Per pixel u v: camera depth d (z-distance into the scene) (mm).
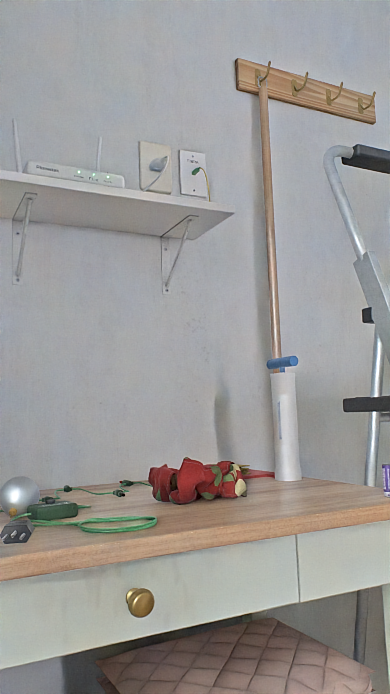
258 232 1475
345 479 1504
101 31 1343
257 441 1397
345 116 1654
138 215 1200
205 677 924
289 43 1602
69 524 740
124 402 1256
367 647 1469
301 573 785
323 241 1570
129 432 1253
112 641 657
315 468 1465
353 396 1551
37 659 619
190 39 1453
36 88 1254
